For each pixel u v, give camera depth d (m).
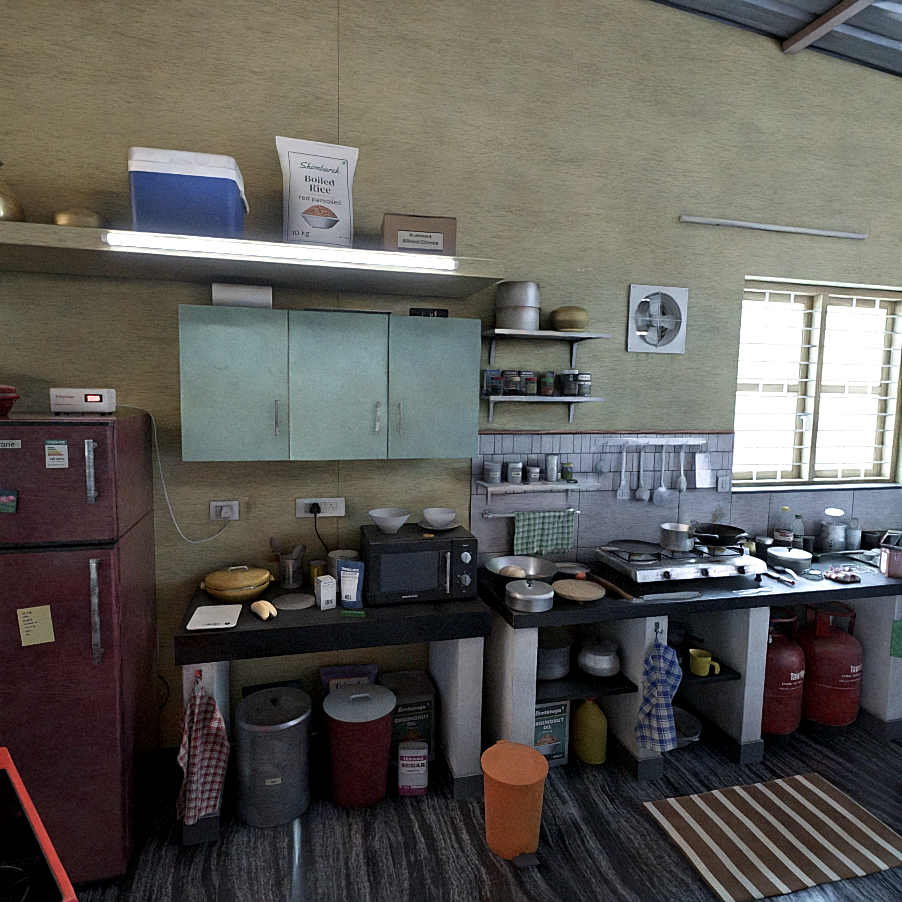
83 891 2.013
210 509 2.616
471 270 2.256
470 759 2.492
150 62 2.399
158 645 2.625
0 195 2.063
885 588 2.852
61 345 2.416
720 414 3.250
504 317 2.695
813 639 3.010
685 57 2.990
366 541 2.499
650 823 2.373
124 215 2.428
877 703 3.019
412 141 2.690
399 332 2.439
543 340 2.945
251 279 2.415
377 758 2.419
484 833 2.302
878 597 3.008
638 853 2.219
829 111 3.236
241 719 2.313
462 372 2.524
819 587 2.788
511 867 2.142
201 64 2.445
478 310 2.845
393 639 2.321
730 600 2.628
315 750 2.803
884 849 2.260
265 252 2.038
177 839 2.245
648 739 2.587
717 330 3.193
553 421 3.002
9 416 1.984
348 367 2.401
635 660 2.641
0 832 1.160
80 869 1.985
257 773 2.289
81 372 2.444
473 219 2.796
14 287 2.355
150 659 2.410
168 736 2.674
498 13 2.732
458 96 2.723
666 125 3.000
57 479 1.854
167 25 2.401
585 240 2.950
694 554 2.953
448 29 2.682
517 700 2.440
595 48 2.866
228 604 2.428
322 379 2.379
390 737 2.482
